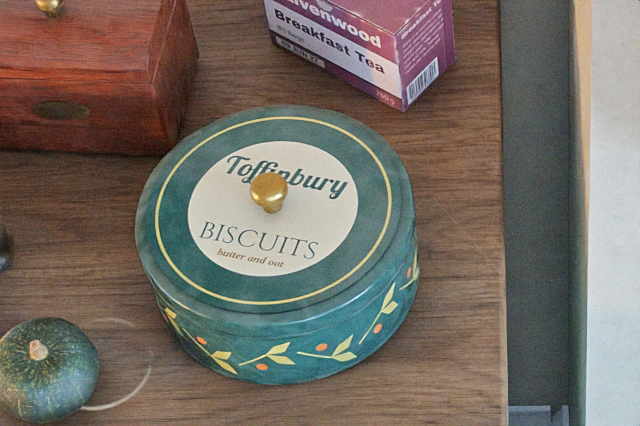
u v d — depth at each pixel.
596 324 1.183
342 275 1.098
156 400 1.151
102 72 1.203
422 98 1.287
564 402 1.945
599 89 0.987
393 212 1.125
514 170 1.611
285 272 1.105
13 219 1.259
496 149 1.249
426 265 1.194
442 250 1.200
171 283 1.111
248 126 1.183
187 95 1.300
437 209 1.222
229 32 1.350
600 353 1.213
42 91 1.230
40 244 1.242
